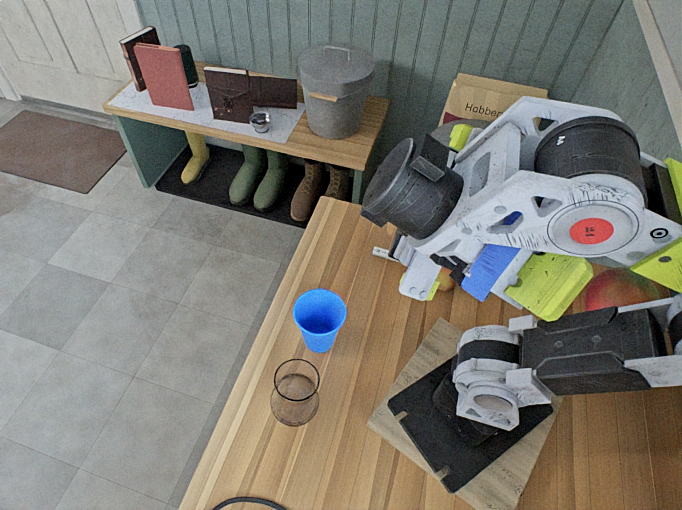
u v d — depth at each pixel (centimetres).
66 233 182.1
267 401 56.6
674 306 33.0
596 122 23.7
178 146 214.2
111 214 189.4
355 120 149.4
